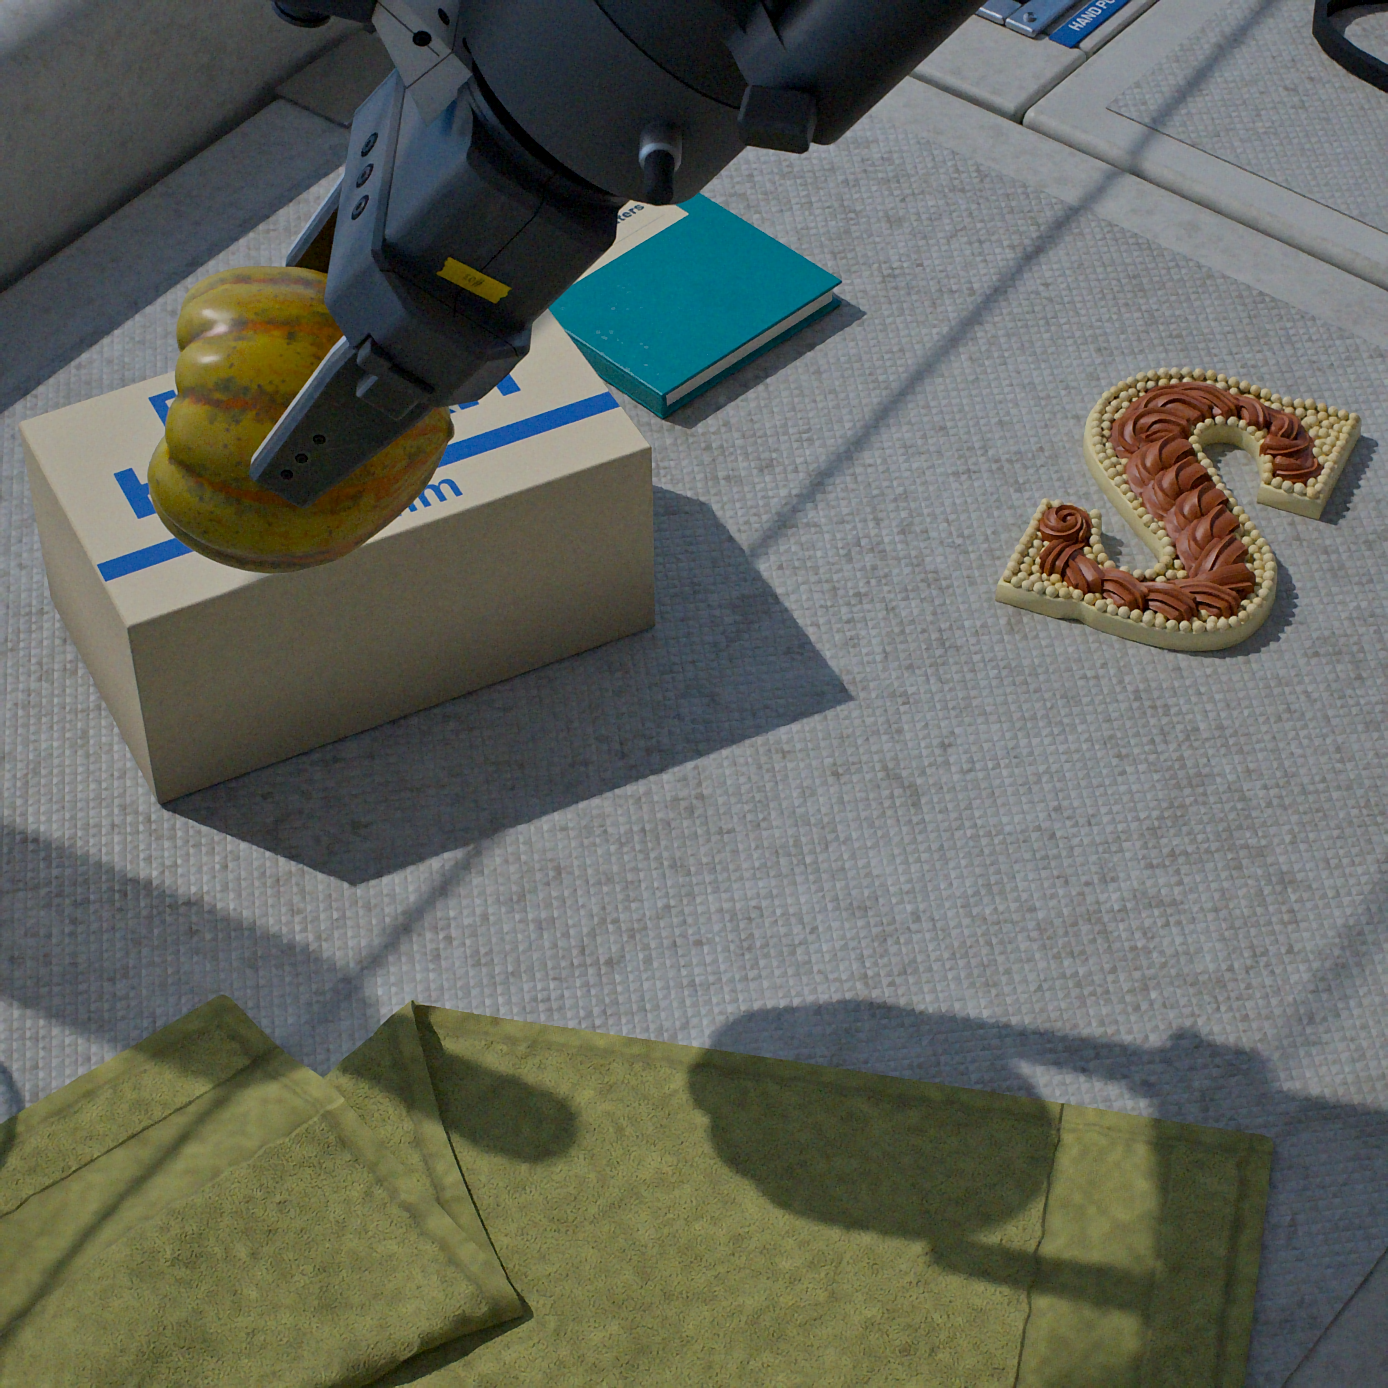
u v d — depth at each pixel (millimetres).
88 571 1168
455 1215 1068
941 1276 1053
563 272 909
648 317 1367
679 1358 1032
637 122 871
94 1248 1055
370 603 1181
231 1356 1026
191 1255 1050
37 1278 1052
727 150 892
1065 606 1259
